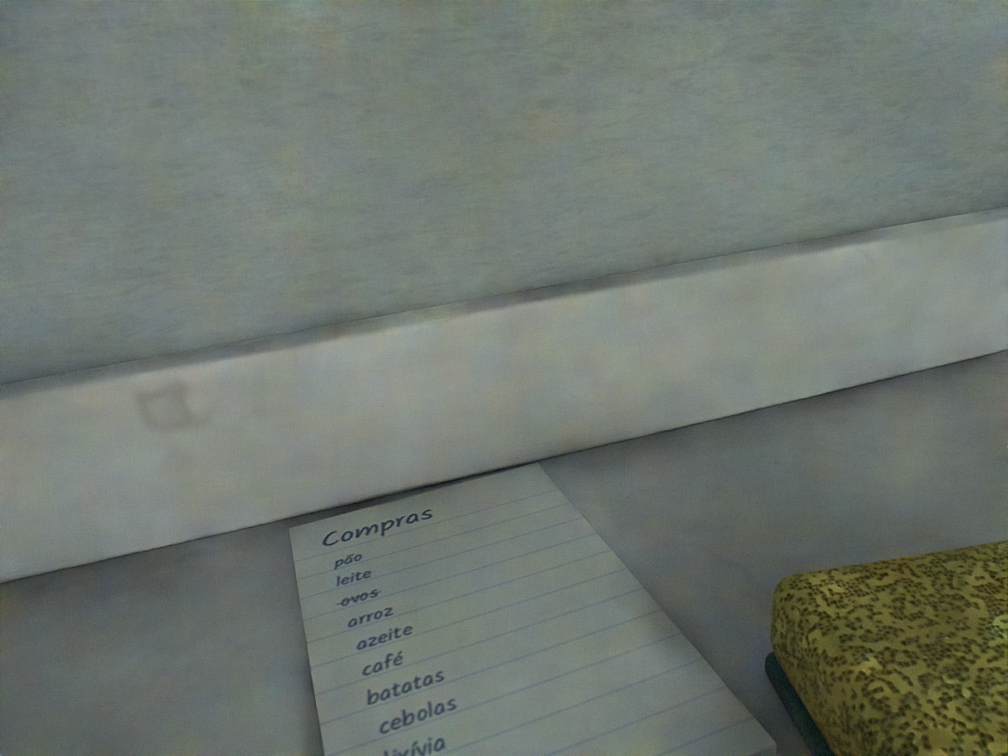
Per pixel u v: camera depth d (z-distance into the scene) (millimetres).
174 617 241
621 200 306
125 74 242
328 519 278
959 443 292
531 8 270
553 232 303
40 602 254
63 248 255
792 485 277
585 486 291
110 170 251
